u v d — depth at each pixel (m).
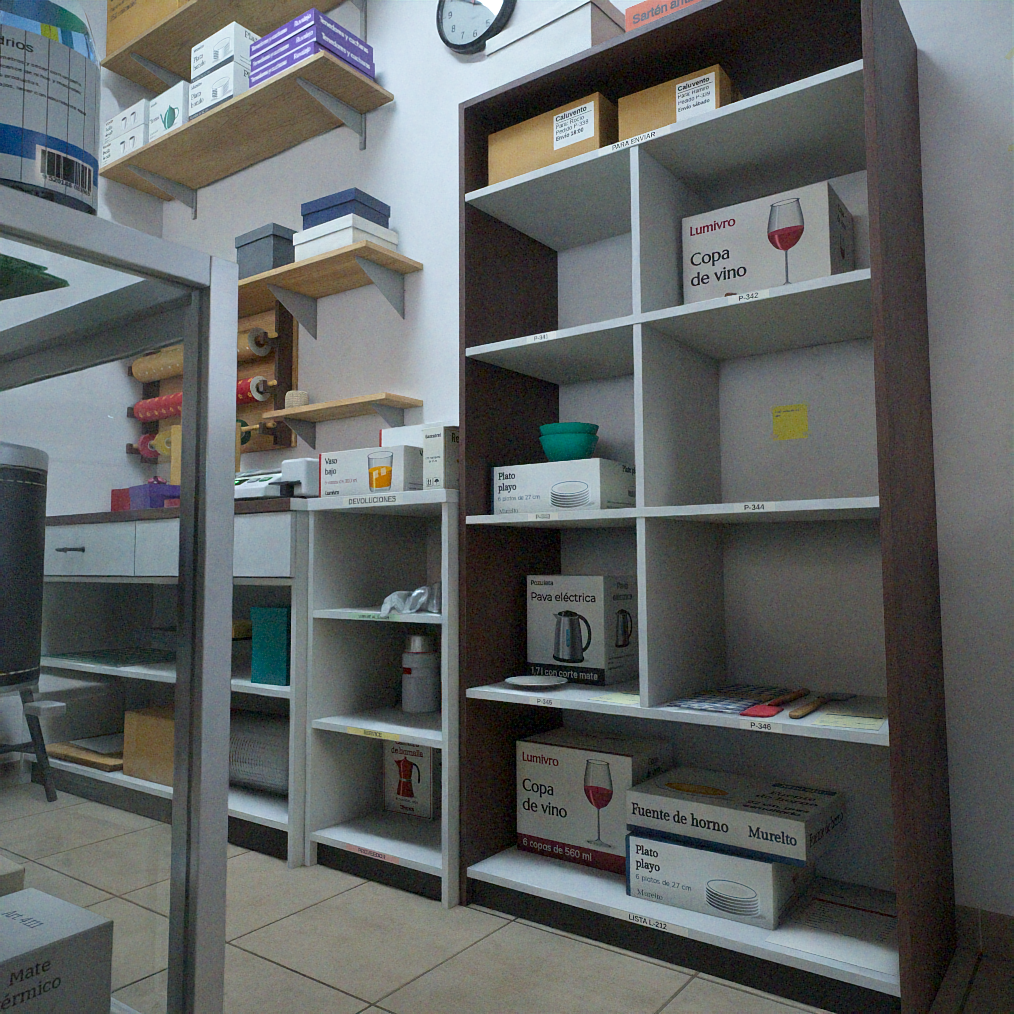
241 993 1.453
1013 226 1.628
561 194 1.893
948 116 1.707
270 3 2.816
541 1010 1.390
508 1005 1.406
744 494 1.900
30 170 0.512
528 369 2.034
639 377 1.638
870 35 1.415
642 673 1.598
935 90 1.725
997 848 1.585
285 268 2.545
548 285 2.197
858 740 1.363
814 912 1.576
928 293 1.709
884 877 1.686
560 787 1.868
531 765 1.916
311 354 2.821
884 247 1.406
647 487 1.630
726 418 1.936
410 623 2.383
